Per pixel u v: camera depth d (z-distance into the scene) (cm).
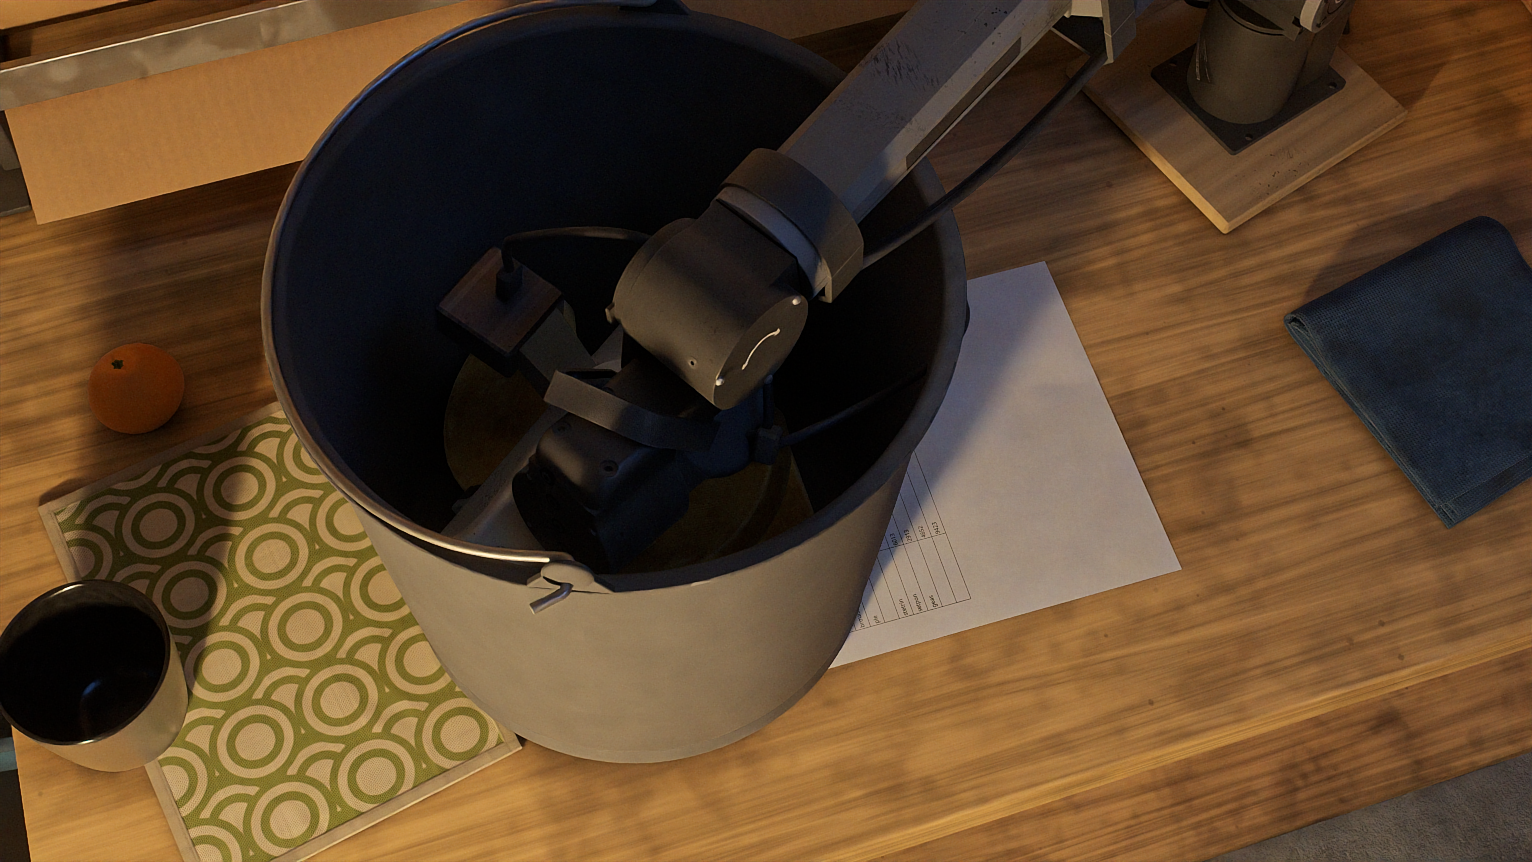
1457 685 169.3
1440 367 108.3
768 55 85.8
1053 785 96.9
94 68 100.4
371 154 84.7
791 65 85.5
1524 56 120.2
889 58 75.9
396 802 95.6
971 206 114.1
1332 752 166.2
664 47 87.4
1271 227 113.6
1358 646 100.7
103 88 102.7
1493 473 104.8
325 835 94.8
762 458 80.1
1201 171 114.2
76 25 119.8
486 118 89.0
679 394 76.0
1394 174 115.6
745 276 72.4
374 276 89.7
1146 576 102.5
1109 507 104.4
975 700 99.0
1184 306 110.8
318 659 99.2
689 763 97.1
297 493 103.9
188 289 110.5
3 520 103.2
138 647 97.1
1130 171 115.5
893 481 80.7
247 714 97.7
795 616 83.6
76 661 96.3
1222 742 100.3
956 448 106.1
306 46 104.4
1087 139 116.6
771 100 88.2
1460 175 115.7
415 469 101.0
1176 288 111.4
